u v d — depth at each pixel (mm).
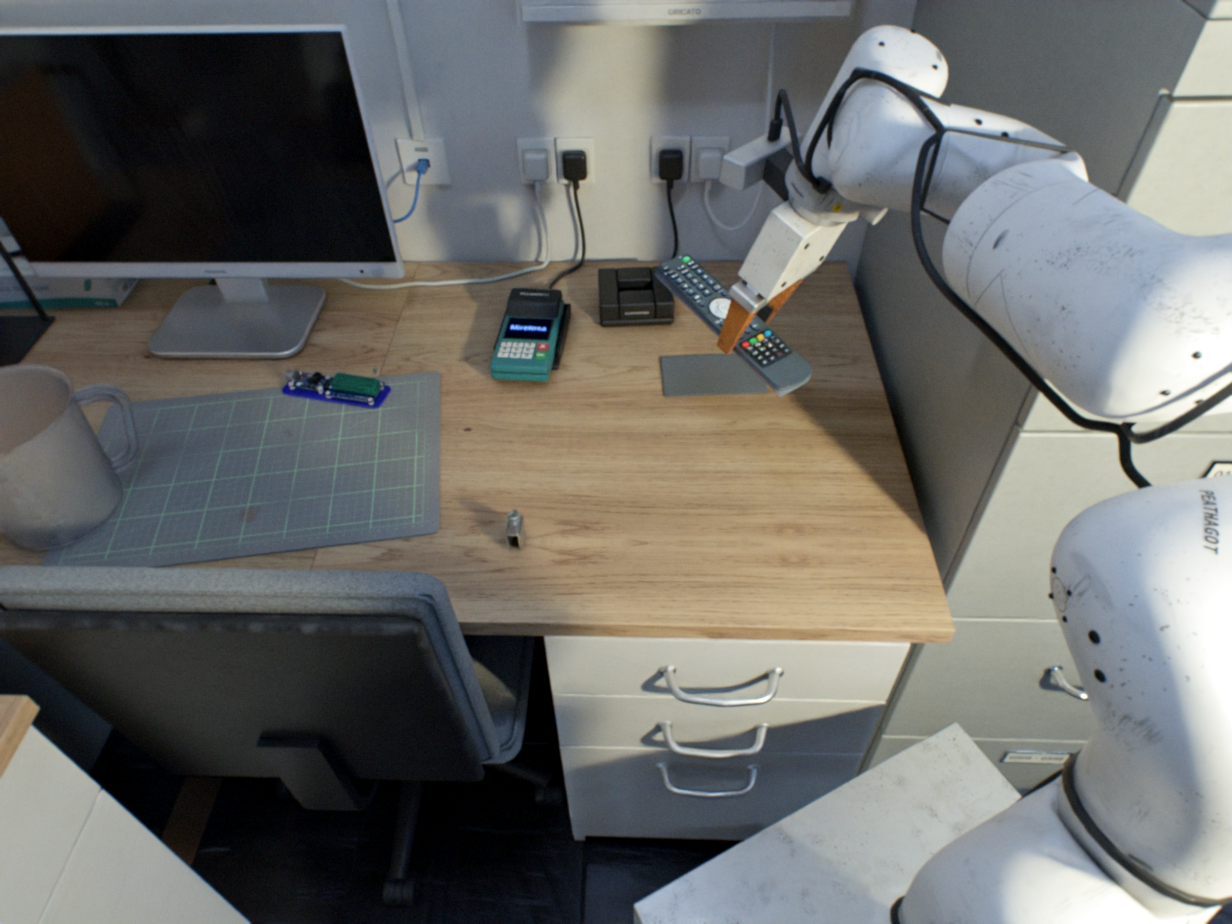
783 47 1130
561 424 1097
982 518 857
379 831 1475
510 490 1017
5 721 767
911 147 558
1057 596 379
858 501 990
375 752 968
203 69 990
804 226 710
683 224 1325
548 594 908
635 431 1084
